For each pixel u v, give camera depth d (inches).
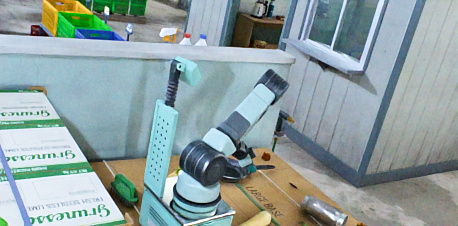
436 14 154.55
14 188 49.76
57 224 46.17
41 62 76.36
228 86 98.92
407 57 155.67
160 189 61.77
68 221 46.94
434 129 183.69
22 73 75.47
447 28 161.00
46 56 76.39
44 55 76.16
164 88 90.76
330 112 180.19
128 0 321.42
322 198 91.67
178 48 91.35
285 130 200.76
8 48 72.37
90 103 83.84
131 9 325.04
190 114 96.62
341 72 175.07
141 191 80.42
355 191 168.12
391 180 181.44
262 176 94.61
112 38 201.17
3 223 44.65
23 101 69.52
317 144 186.35
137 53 84.22
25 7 302.61
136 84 87.19
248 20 269.93
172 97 59.18
